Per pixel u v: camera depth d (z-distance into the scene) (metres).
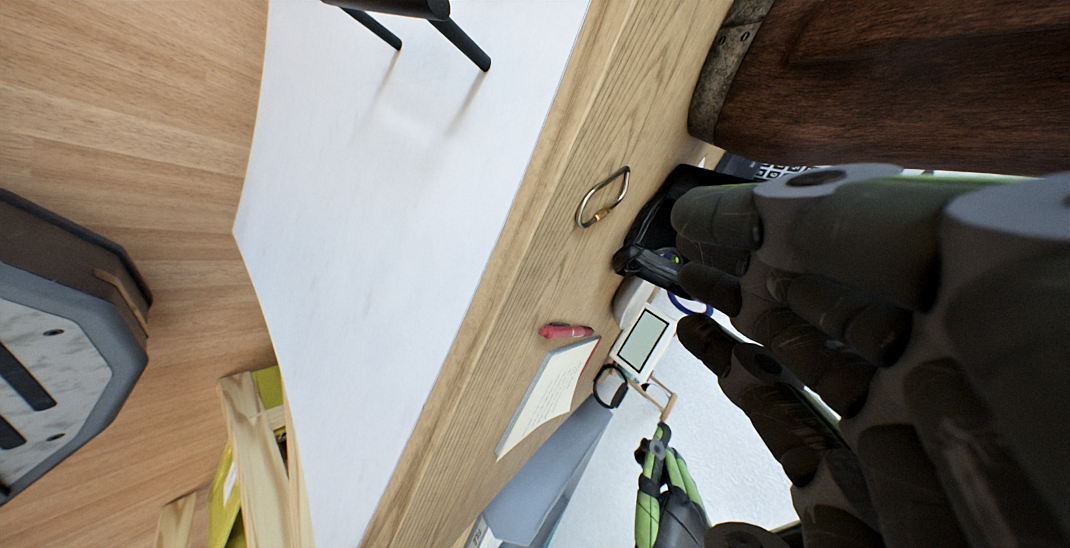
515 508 0.380
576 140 0.130
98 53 0.459
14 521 0.647
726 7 0.181
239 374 0.743
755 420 0.072
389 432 0.205
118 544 0.779
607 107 0.136
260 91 0.502
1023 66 0.135
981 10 0.115
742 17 0.177
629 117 0.156
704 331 0.087
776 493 0.506
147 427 0.691
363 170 0.276
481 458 0.234
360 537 0.207
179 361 0.664
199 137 0.534
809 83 0.161
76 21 0.444
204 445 0.783
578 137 0.129
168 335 0.632
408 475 0.179
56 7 0.434
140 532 0.796
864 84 0.152
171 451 0.744
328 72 0.338
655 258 0.224
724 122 0.201
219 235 0.602
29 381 0.391
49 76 0.448
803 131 0.174
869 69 0.148
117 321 0.408
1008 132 0.146
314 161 0.353
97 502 0.709
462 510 0.254
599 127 0.139
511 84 0.163
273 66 0.463
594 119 0.132
